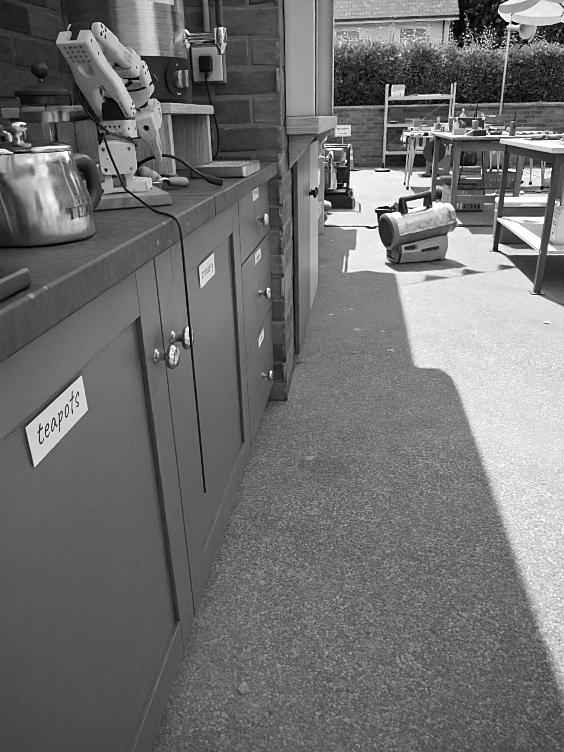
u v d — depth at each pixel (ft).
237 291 4.344
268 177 5.018
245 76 5.339
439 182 21.694
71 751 1.951
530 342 8.224
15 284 1.398
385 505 4.858
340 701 3.230
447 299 10.215
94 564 2.094
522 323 8.972
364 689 3.295
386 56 36.286
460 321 9.118
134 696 2.531
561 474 5.211
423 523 4.632
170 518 2.888
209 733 3.075
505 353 7.867
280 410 6.477
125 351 2.321
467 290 10.710
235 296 4.318
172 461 2.892
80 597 1.990
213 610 3.855
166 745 3.019
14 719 1.606
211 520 3.860
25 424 1.623
